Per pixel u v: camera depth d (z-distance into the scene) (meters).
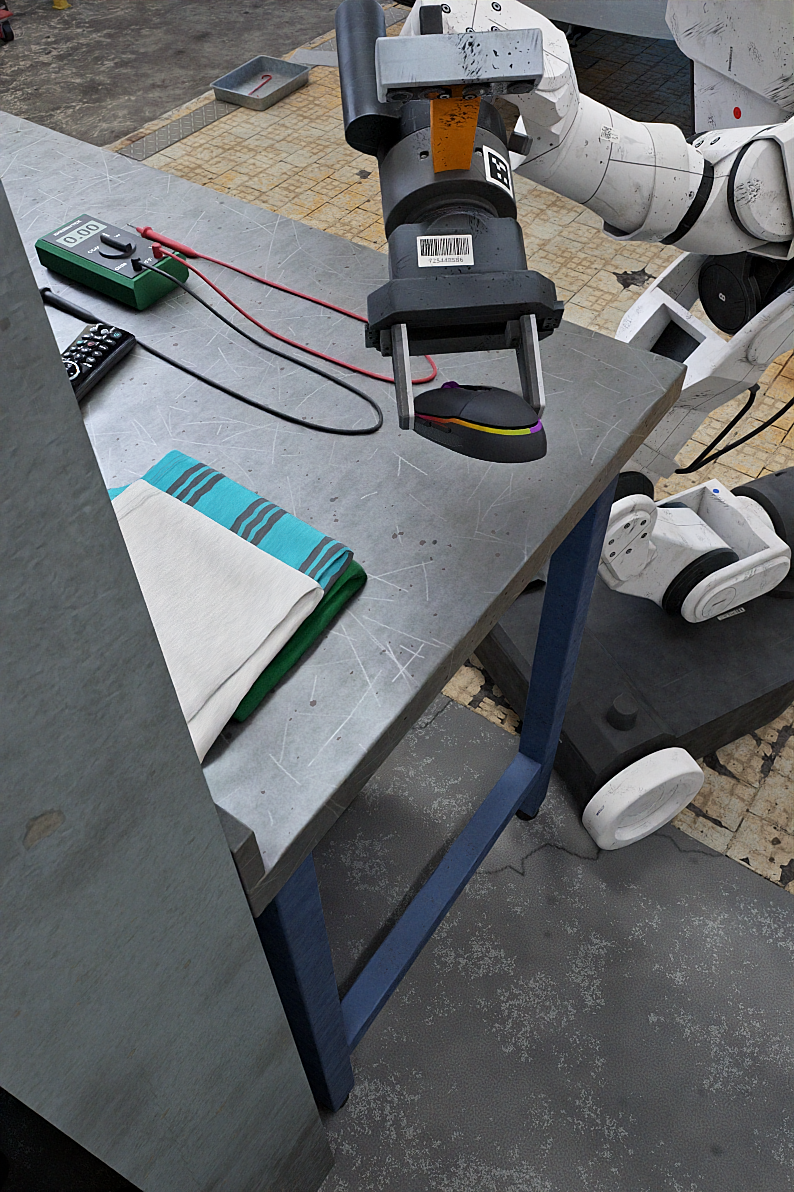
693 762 1.437
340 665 0.687
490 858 1.518
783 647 1.574
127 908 0.453
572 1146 1.257
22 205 1.127
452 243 0.589
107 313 0.980
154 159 3.092
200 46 3.696
